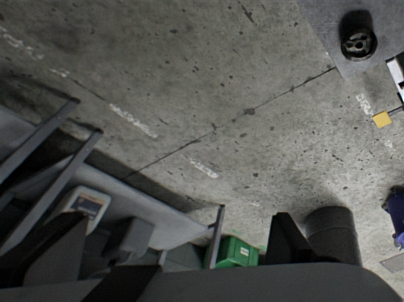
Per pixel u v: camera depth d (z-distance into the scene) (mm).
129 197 1737
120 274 52
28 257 74
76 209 1523
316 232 2309
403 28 563
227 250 2418
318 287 59
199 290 52
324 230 2298
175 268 2262
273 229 126
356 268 70
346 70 606
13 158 1130
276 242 118
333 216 2396
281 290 56
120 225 1860
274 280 59
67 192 1626
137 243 1790
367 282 65
